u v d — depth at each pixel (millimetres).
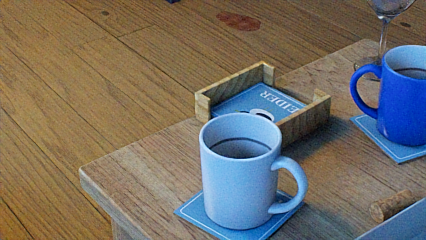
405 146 831
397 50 834
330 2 2195
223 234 716
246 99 903
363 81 959
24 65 1916
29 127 1674
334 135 859
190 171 808
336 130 867
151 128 1659
